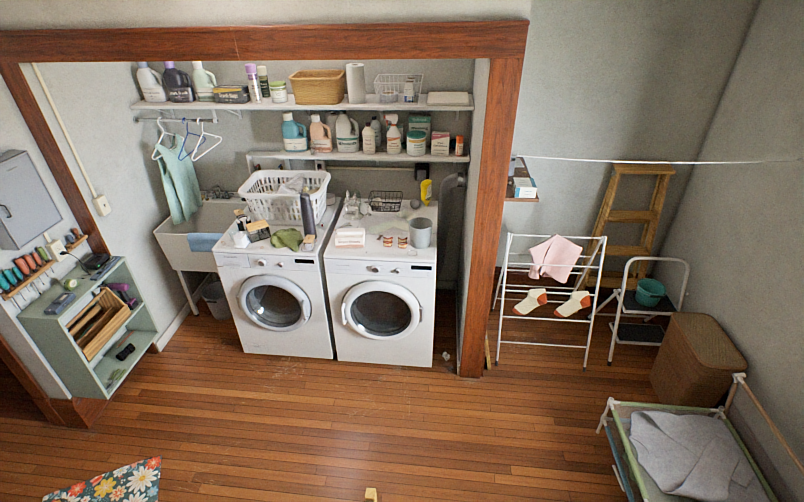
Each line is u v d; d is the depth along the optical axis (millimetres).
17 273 2207
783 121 2174
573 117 2840
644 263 3199
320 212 2880
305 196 2546
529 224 3331
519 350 3168
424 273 2548
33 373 2492
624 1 2447
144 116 3002
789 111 2139
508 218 3323
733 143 2539
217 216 3497
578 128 2877
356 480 2410
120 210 2811
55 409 2654
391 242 2608
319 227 2838
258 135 3183
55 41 1994
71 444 2647
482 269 2438
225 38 1895
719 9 2415
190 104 2834
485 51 1799
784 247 2135
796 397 2029
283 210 3041
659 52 2569
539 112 2848
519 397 2831
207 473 2470
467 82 2796
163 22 1909
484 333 2717
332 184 3341
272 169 3323
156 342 3226
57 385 2533
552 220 3288
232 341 3332
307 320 2920
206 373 3078
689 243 2939
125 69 2804
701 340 2447
